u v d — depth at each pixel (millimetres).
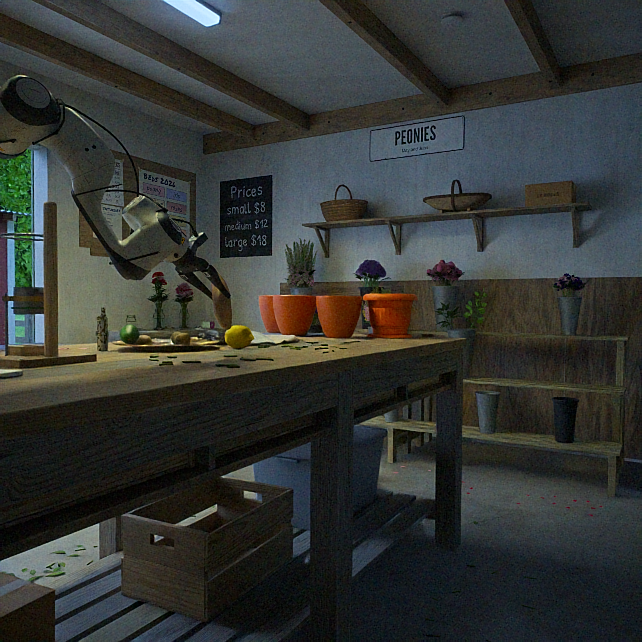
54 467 828
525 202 3976
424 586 2152
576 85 3986
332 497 1565
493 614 1960
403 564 2333
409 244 4673
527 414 4231
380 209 4795
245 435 1318
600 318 3972
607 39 3608
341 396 1561
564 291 4084
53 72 4180
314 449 1591
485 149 4348
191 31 3537
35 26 3485
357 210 4640
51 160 4307
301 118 4966
